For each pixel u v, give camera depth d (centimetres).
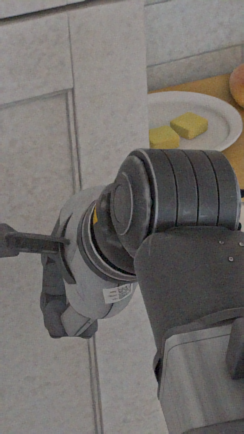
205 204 58.2
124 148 81.9
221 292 53.5
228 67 131.2
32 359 90.6
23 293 86.3
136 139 81.9
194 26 125.7
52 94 76.9
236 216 59.1
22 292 86.2
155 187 57.2
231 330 48.7
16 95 75.2
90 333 78.5
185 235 56.4
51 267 78.4
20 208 81.6
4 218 81.5
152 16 122.5
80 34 74.8
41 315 88.4
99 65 76.9
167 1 122.3
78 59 75.8
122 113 80.0
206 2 124.7
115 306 70.8
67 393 94.7
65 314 76.5
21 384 91.6
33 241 70.4
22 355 89.9
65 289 72.9
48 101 77.6
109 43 76.2
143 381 97.0
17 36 72.8
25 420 94.2
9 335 88.0
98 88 77.9
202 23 126.0
